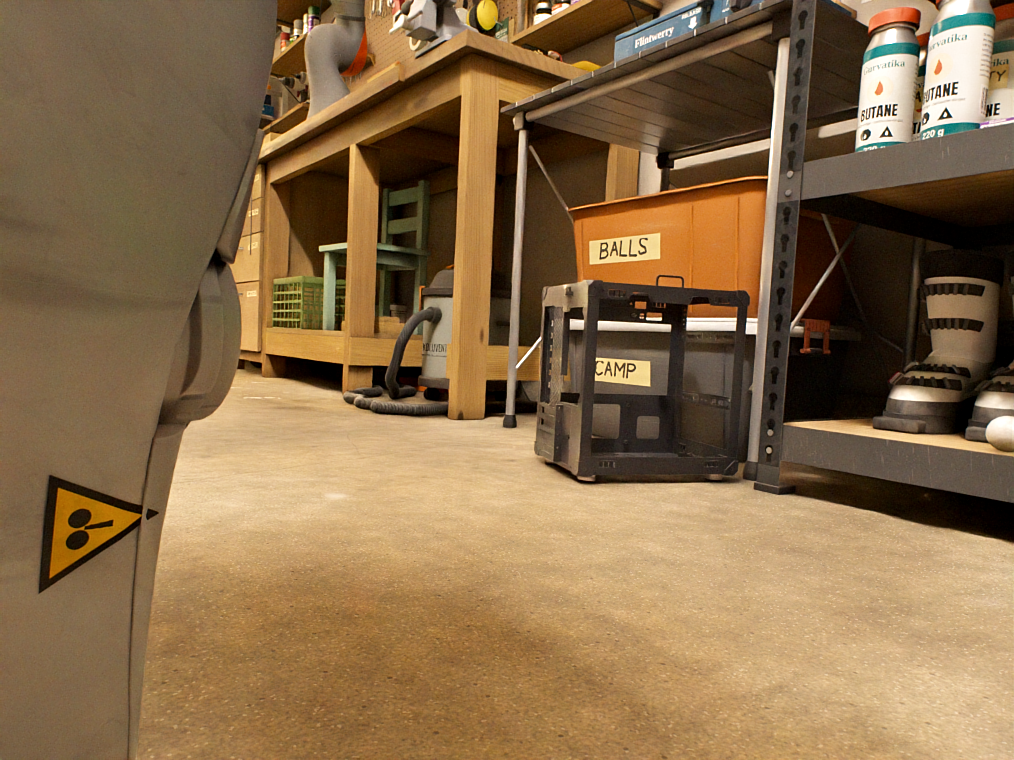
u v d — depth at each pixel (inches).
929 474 34.35
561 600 22.44
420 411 69.91
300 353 103.52
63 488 5.64
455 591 22.79
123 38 5.43
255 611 20.48
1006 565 28.93
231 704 15.43
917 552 30.14
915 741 15.33
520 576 24.52
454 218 114.87
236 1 6.13
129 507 6.12
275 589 22.27
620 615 21.45
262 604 21.02
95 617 6.16
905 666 18.98
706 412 52.38
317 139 98.09
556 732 14.90
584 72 73.98
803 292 53.26
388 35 129.54
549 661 18.15
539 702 16.08
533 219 98.32
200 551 25.68
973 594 25.12
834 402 56.98
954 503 40.84
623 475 44.40
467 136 67.71
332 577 23.57
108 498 5.95
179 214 5.86
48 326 5.25
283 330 109.48
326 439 53.39
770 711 16.23
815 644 20.07
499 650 18.65
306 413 69.42
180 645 18.14
